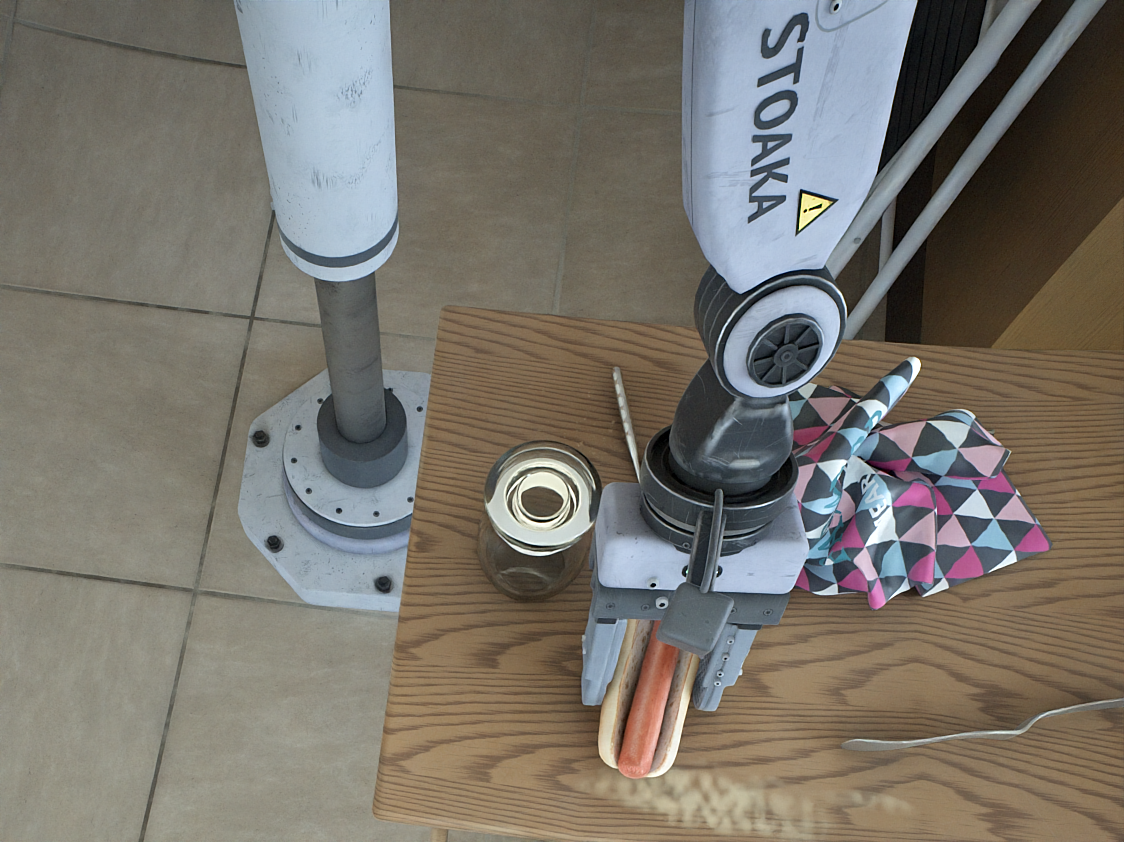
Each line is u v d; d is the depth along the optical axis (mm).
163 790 1246
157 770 1253
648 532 445
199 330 1426
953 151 1304
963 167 1087
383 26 721
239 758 1257
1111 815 552
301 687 1282
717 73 299
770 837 550
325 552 1281
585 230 1466
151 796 1244
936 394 624
